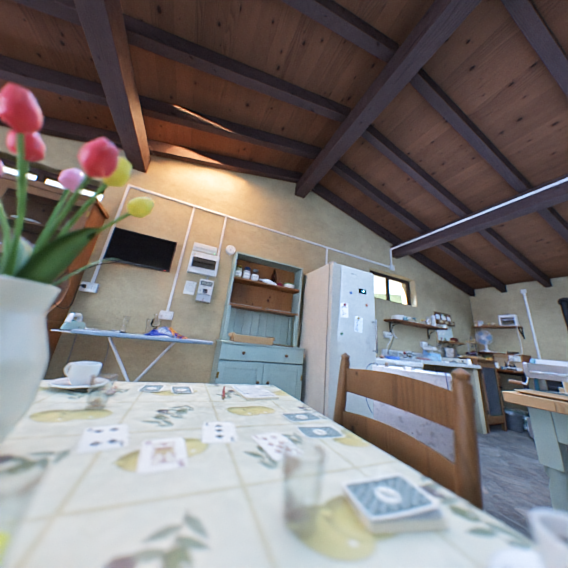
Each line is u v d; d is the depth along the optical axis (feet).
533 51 5.289
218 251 8.214
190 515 0.660
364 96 6.564
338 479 0.916
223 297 7.936
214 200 8.672
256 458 1.012
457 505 0.832
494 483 5.661
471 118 6.785
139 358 6.484
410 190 9.661
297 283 8.949
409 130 7.605
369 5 5.037
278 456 1.044
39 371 0.891
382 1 4.996
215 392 2.093
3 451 0.869
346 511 0.741
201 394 1.975
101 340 6.212
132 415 1.350
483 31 5.258
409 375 4.538
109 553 0.527
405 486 0.828
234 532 0.618
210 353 7.324
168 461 0.910
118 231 6.690
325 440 1.284
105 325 6.329
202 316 7.489
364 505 0.727
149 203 1.358
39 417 1.193
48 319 5.252
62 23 4.757
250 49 5.590
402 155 8.244
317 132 8.358
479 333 13.361
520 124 6.550
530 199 7.474
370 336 7.415
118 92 5.180
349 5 4.999
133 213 1.299
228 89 6.473
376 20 5.313
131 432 1.133
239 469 0.915
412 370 4.568
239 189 9.274
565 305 10.874
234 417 1.498
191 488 0.774
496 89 6.056
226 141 8.284
